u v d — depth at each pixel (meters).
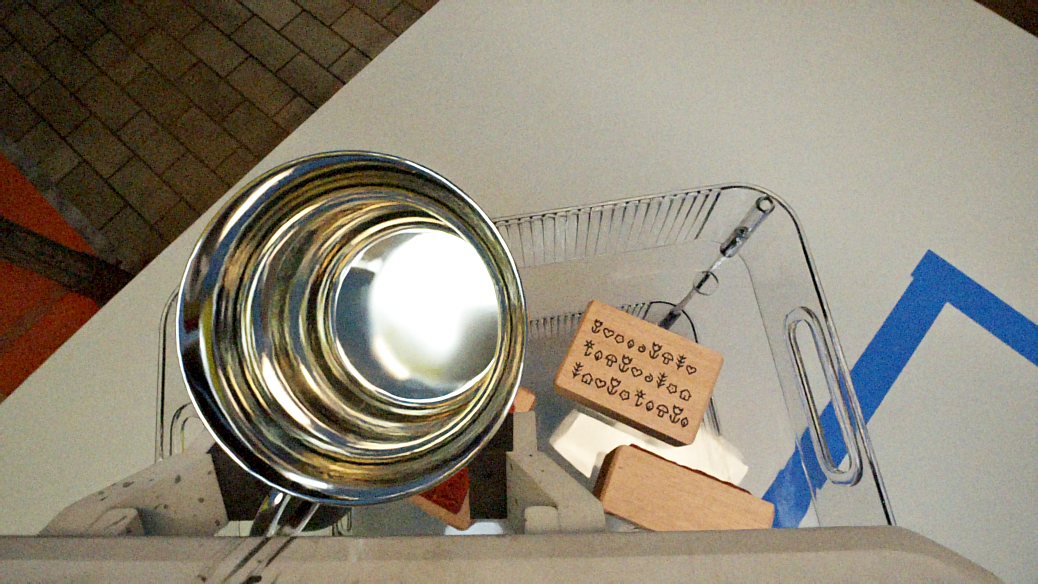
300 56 1.657
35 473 0.480
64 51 1.690
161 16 1.718
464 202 0.101
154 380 0.502
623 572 0.074
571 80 0.584
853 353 0.494
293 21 1.696
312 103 1.607
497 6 0.615
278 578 0.073
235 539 0.080
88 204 1.531
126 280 1.331
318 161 0.102
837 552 0.077
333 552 0.078
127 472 0.479
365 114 0.579
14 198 1.544
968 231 0.525
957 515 0.452
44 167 1.570
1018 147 0.549
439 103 0.580
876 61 0.583
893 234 0.526
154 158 1.568
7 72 1.673
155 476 0.104
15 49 1.698
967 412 0.476
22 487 0.477
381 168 0.103
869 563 0.075
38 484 0.478
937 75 0.576
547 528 0.092
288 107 1.605
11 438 0.490
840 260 0.519
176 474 0.106
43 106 1.632
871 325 0.501
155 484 0.103
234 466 0.114
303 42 1.671
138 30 1.704
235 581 0.073
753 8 0.606
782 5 0.607
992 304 0.503
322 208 0.115
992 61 0.580
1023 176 0.540
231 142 1.576
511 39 0.602
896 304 0.505
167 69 1.657
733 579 0.073
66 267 1.172
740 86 0.577
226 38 1.684
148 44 1.687
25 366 1.401
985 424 0.473
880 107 0.566
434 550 0.078
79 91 1.644
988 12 0.599
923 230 0.526
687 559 0.076
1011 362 0.488
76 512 0.094
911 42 0.589
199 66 1.657
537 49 0.597
